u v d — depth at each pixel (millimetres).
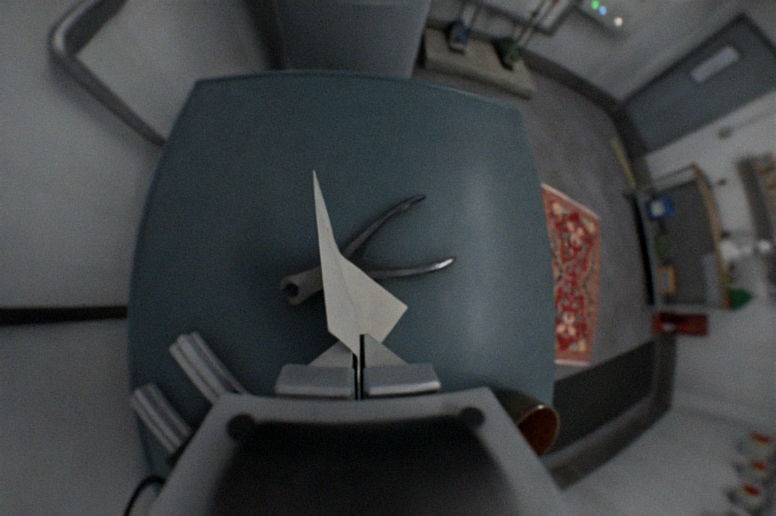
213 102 262
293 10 354
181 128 244
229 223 240
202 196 237
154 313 197
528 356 281
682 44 972
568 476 1073
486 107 355
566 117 1962
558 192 1662
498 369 269
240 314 224
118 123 172
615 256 1708
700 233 1321
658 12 829
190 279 217
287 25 409
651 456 903
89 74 92
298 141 276
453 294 277
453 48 1583
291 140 274
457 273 283
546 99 1948
